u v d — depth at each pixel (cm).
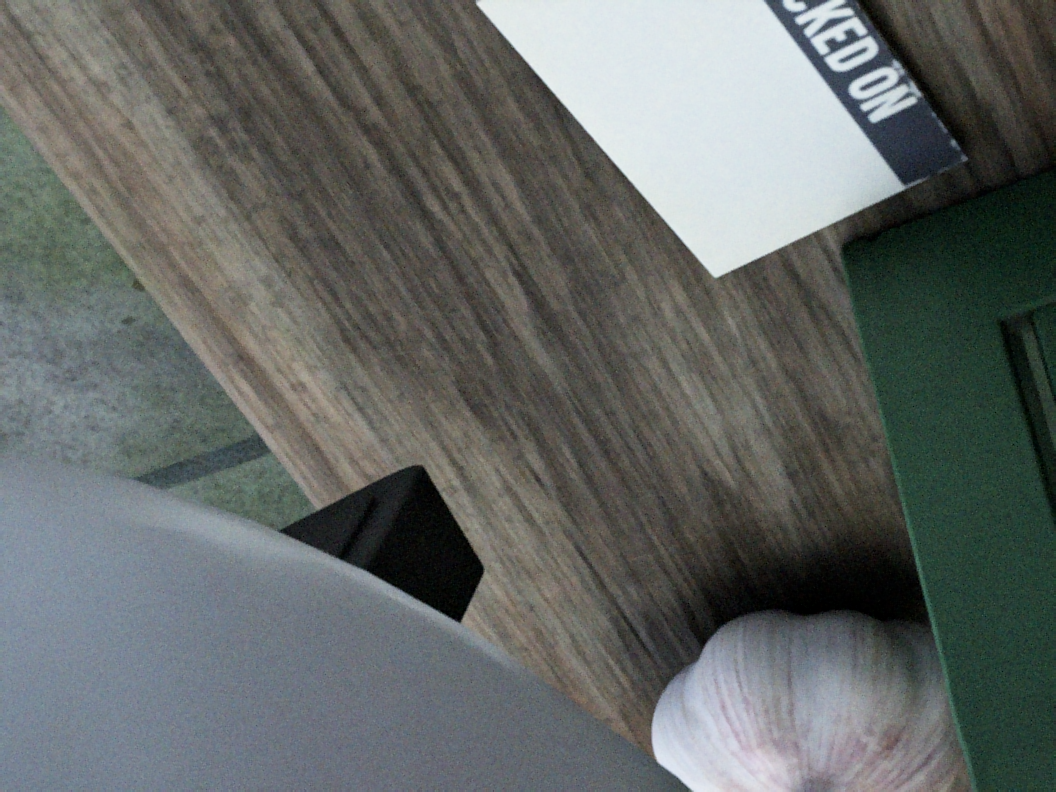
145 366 182.9
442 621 7.3
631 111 47.1
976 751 44.1
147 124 46.4
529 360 51.7
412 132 47.2
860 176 48.9
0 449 187.1
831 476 55.2
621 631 58.1
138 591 6.5
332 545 9.9
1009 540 45.9
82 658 6.1
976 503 46.5
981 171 49.5
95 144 46.6
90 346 180.9
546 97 47.0
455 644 7.1
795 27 46.2
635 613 57.7
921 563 46.3
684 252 50.1
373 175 47.8
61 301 177.6
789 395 53.3
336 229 48.7
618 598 57.3
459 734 6.6
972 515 46.4
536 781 6.6
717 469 54.6
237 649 6.4
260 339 50.5
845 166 48.6
